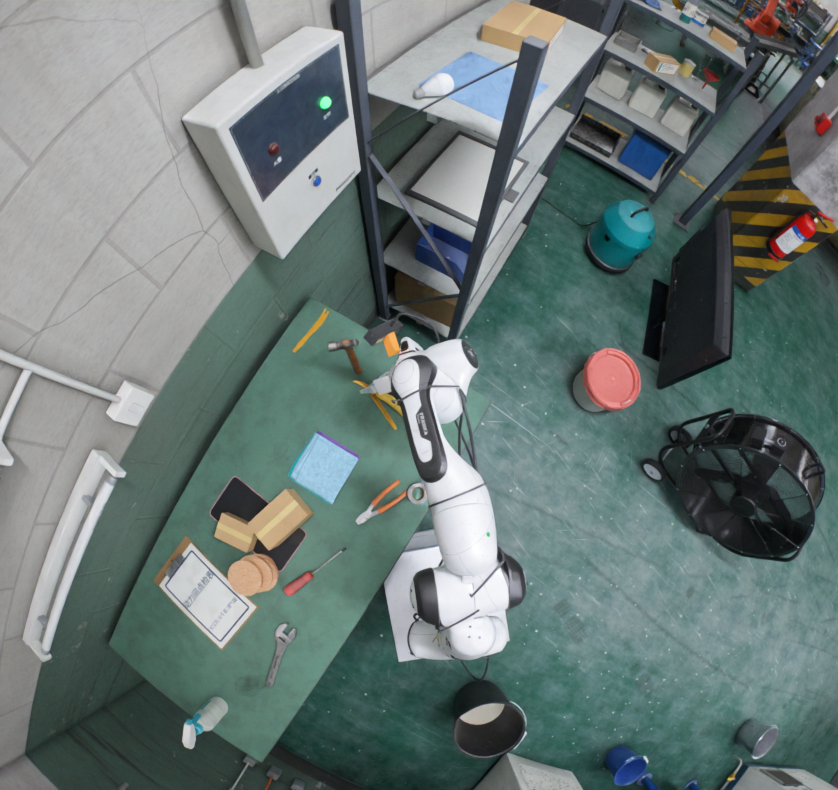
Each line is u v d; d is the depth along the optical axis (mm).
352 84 761
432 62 850
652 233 1910
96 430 696
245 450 1180
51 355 507
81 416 637
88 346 584
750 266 2101
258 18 458
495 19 841
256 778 1315
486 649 650
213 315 908
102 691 1090
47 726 711
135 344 704
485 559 612
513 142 721
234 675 1024
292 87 553
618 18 1536
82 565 797
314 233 1124
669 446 1755
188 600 1068
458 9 909
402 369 750
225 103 492
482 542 619
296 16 518
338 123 737
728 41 1114
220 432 1190
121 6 248
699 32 1174
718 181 1902
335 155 809
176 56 394
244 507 1140
